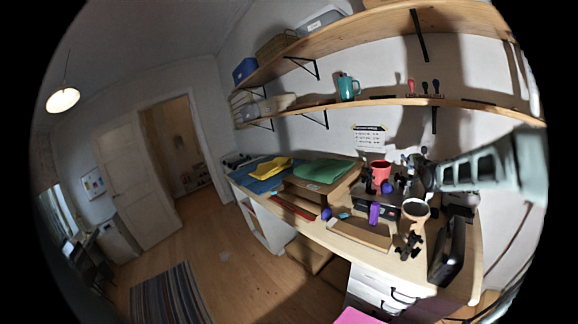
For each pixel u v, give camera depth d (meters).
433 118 0.462
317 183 0.738
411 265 0.273
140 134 1.486
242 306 0.871
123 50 0.602
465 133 0.345
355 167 0.806
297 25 0.522
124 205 1.274
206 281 1.115
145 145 1.612
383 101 0.416
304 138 1.228
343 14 0.407
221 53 1.815
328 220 0.570
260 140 1.827
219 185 2.511
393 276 0.273
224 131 2.442
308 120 1.116
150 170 1.663
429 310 0.171
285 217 0.648
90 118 0.790
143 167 1.572
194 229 1.996
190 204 2.846
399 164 0.699
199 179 3.686
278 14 0.818
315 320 0.699
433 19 0.171
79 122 0.610
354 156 0.927
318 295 0.904
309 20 0.468
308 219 0.599
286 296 0.945
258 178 1.085
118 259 1.002
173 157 3.152
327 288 0.946
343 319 0.342
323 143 1.093
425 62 0.376
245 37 1.242
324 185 0.704
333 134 0.992
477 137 0.292
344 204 0.638
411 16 0.217
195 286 1.036
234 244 1.632
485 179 0.082
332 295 0.873
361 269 0.383
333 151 1.049
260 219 1.153
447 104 0.246
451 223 0.233
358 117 0.800
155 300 0.735
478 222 0.223
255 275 1.189
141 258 1.298
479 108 0.156
